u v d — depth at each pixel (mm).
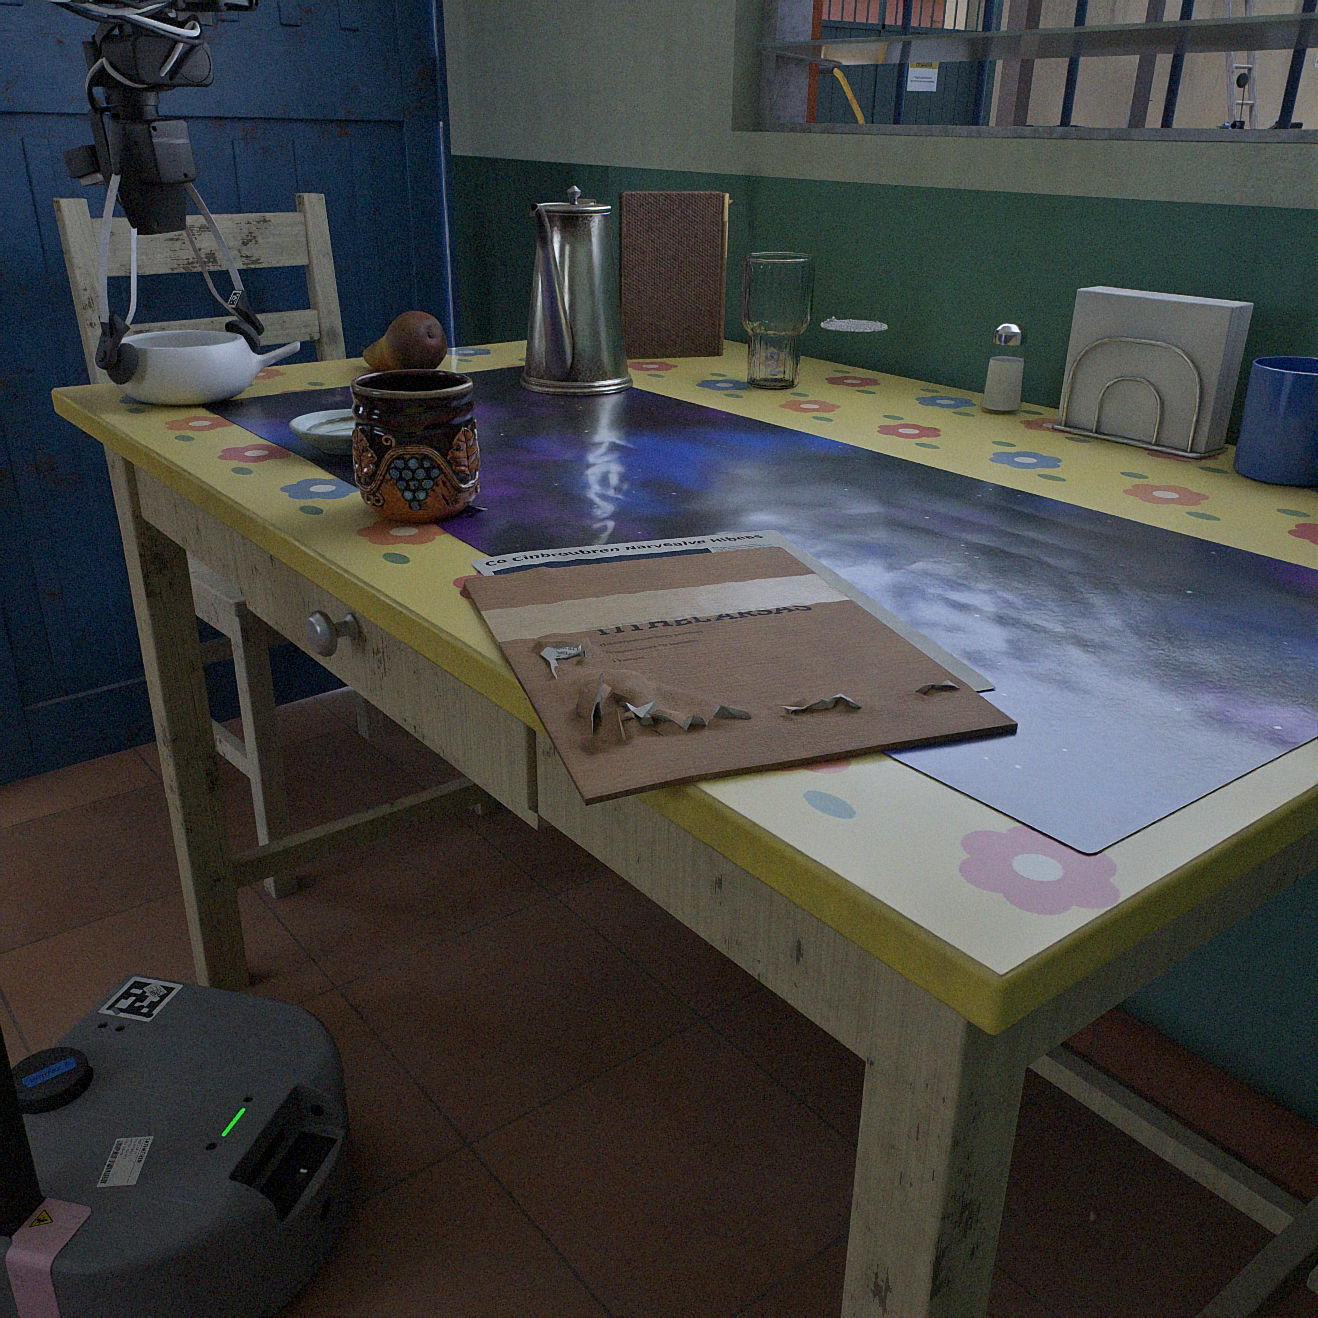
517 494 950
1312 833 693
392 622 748
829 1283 1185
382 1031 1495
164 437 1097
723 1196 1276
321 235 1881
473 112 2029
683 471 1020
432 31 2065
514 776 758
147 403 1220
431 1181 1289
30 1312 1036
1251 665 670
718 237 1460
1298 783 553
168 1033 1253
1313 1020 1244
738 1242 1225
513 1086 1414
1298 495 981
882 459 1065
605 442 1106
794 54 1541
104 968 1599
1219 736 592
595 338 1279
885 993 525
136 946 1641
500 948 1646
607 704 590
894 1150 546
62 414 1261
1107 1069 1457
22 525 1908
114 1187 1076
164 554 1318
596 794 531
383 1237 1225
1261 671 663
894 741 573
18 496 1889
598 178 1814
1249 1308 970
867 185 1429
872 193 1426
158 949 1636
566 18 1784
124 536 1325
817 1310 1158
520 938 1667
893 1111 540
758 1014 1533
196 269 1778
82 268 1670
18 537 1910
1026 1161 1327
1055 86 10027
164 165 1114
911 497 959
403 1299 1162
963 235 1343
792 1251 1217
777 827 511
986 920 454
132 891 1755
